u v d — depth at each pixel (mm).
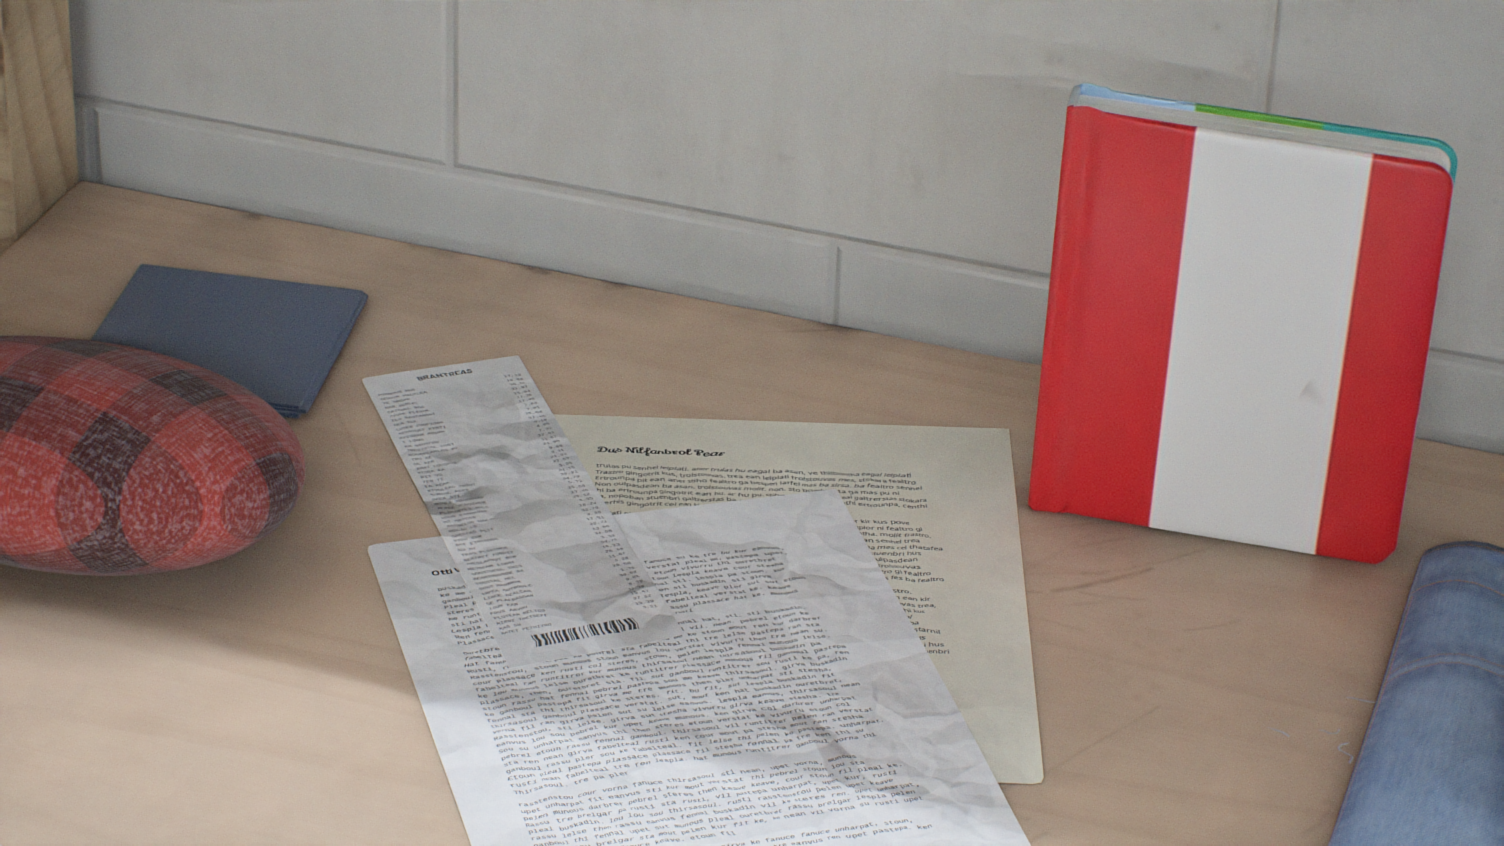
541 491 1765
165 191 2046
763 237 1941
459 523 1740
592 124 1941
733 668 1648
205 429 1648
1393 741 1585
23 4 1908
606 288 1928
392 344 1875
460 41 1941
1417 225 1642
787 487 1775
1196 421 1717
